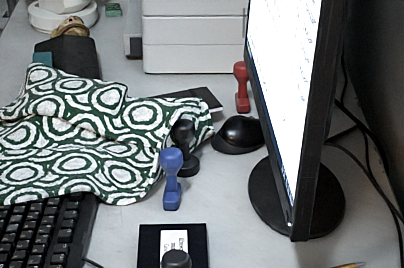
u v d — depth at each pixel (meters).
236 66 1.287
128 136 1.200
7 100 1.348
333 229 1.032
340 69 1.447
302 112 0.830
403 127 1.232
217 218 1.064
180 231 1.014
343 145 1.222
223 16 1.383
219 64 1.419
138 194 1.095
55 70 1.296
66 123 1.211
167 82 1.404
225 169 1.165
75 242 0.986
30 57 1.493
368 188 1.123
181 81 1.407
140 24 1.490
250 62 1.187
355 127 1.253
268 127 1.022
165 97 1.310
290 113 0.891
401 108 1.243
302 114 0.830
